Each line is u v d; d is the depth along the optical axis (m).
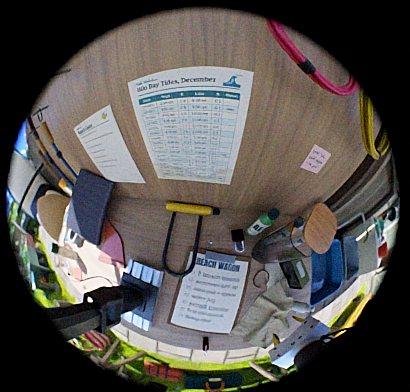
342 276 0.253
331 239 0.106
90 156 0.249
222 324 0.209
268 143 0.187
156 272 0.280
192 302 0.258
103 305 0.079
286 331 0.138
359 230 0.346
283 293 0.233
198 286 0.289
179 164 0.273
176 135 0.203
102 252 0.317
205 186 0.340
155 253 0.348
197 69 0.088
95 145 0.213
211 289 0.283
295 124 0.132
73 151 0.217
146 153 0.251
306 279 0.205
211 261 0.334
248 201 0.376
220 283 0.294
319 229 0.121
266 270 0.308
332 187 0.218
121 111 0.146
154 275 0.279
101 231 0.345
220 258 0.329
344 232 0.541
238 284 0.288
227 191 0.346
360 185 0.124
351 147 0.084
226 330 0.193
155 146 0.229
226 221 0.415
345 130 0.069
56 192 0.490
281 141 0.174
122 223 0.402
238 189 0.330
